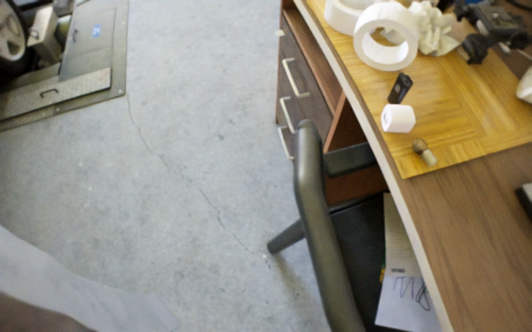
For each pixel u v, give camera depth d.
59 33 1.833
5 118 1.451
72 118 1.433
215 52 1.581
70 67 1.604
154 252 1.124
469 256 0.356
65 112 1.455
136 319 0.475
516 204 0.383
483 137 0.435
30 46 1.763
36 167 1.314
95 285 0.430
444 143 0.433
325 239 0.309
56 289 0.309
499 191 0.394
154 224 1.174
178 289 1.060
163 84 1.495
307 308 1.014
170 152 1.316
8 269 0.250
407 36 0.421
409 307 0.612
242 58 1.551
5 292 0.224
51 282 0.310
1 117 1.456
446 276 0.347
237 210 1.188
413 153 0.427
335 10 0.519
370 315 0.612
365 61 0.502
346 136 0.702
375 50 0.502
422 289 0.628
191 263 1.102
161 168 1.283
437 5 0.577
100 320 0.353
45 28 1.653
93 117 1.427
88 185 1.260
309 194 0.335
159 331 0.528
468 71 0.501
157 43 1.643
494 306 0.325
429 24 0.528
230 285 1.062
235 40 1.618
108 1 1.892
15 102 1.499
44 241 1.150
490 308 0.324
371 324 0.603
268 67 1.515
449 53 0.523
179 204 1.208
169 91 1.472
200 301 1.039
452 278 0.345
